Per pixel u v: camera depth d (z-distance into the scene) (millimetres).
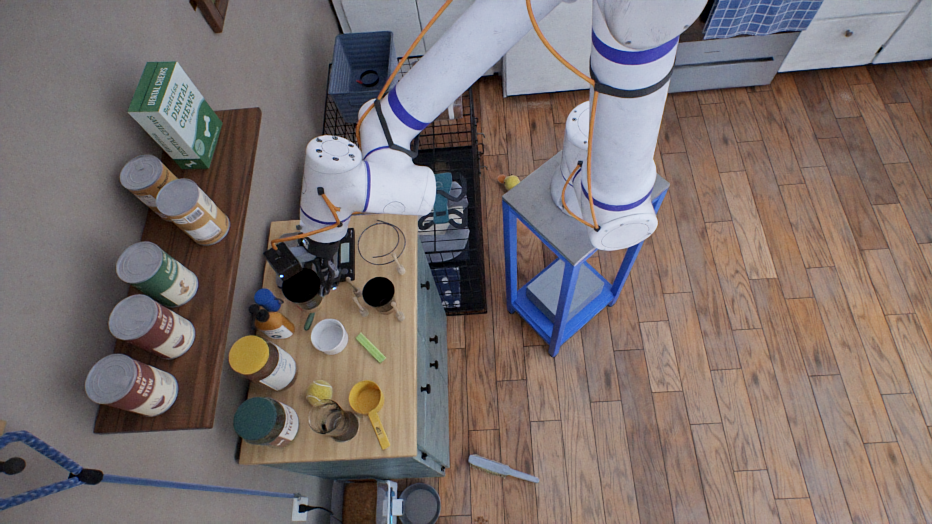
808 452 2050
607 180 1079
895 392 2114
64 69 880
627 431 2133
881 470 2004
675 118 2744
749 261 2390
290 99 1878
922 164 2521
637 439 2118
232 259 1000
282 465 1456
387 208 1034
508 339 2330
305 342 1435
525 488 2077
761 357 2211
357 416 1342
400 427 1322
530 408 2201
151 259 883
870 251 2364
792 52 2559
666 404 2164
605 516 2014
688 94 2800
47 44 849
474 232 2546
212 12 1329
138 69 1068
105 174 957
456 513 2060
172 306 965
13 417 748
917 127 2607
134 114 949
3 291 746
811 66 2646
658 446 2101
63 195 861
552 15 2319
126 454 962
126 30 1040
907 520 1931
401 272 1482
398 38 2590
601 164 1044
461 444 2164
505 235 1733
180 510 1106
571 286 1580
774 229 2444
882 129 2618
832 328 2237
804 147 2611
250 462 1316
